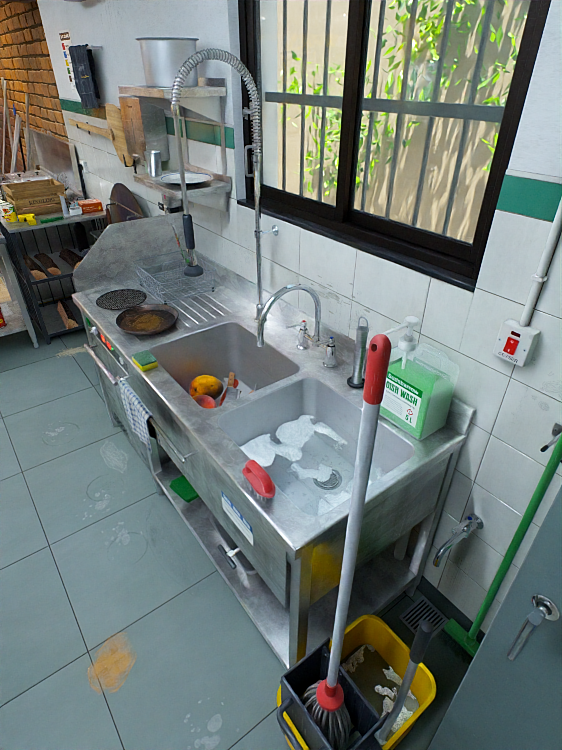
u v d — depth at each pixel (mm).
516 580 832
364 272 1523
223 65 1771
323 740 1093
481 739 1089
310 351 1801
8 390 3057
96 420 2796
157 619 1790
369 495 1195
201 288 2328
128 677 1620
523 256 1081
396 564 1798
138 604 1840
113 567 1976
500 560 1465
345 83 1394
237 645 1709
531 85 955
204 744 1459
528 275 1086
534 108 965
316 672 1349
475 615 1654
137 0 2129
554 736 888
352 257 1545
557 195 979
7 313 3563
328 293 1710
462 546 1587
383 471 1486
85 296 2235
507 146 1074
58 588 1898
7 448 2593
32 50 3738
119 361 1999
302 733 1220
